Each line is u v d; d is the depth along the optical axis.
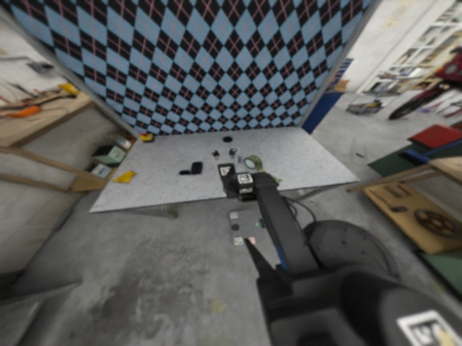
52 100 0.975
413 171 0.827
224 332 0.685
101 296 0.785
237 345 0.656
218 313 0.733
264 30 0.470
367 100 3.332
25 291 0.802
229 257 0.923
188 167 0.674
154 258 0.921
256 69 0.586
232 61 0.546
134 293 0.793
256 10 0.423
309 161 0.703
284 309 0.121
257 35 0.480
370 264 0.167
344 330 0.105
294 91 0.713
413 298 0.103
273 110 0.818
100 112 1.672
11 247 0.853
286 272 0.166
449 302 0.760
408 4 2.232
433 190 1.061
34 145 1.037
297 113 0.867
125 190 0.571
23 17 0.379
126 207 0.512
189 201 0.545
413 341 0.088
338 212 1.162
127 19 0.407
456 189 0.952
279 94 0.718
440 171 0.746
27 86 1.056
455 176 0.661
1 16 0.363
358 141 1.978
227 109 0.766
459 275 0.720
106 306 0.755
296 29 0.479
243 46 0.505
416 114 2.689
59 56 0.465
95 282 0.830
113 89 0.588
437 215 0.993
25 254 0.903
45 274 0.860
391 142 1.955
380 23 2.421
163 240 1.004
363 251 0.177
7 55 0.979
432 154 1.086
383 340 0.090
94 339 0.671
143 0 0.378
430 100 2.062
